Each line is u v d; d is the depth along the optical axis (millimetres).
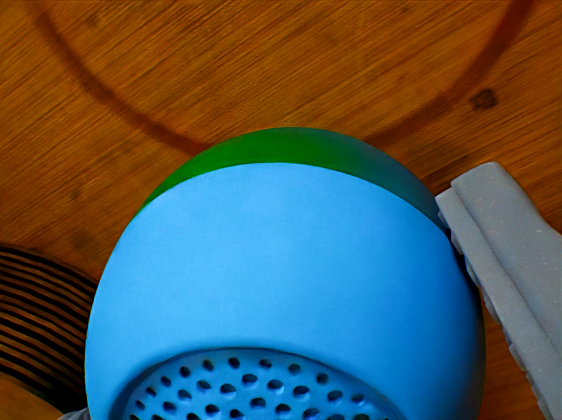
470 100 132
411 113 135
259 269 90
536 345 67
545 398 61
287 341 86
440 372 93
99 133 147
